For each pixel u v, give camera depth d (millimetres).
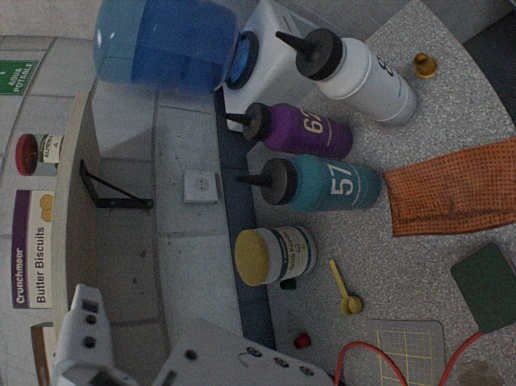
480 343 163
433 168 239
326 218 417
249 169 686
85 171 306
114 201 464
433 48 222
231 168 674
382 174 302
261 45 501
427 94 242
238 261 443
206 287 517
